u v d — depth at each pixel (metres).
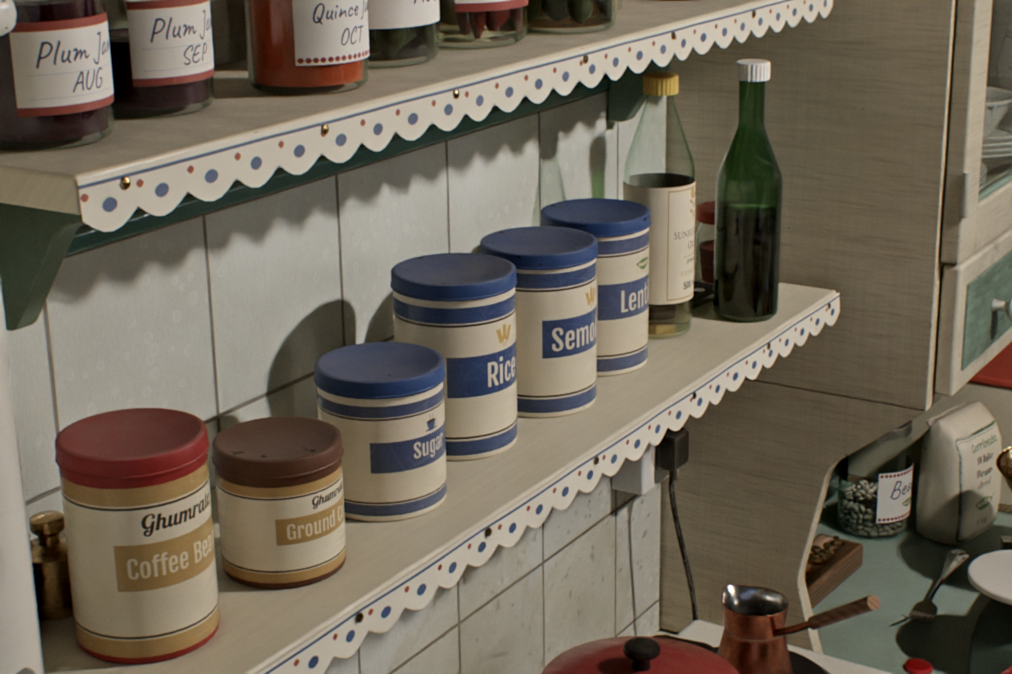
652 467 1.755
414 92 1.042
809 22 1.640
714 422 1.819
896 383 1.692
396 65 1.136
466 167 1.439
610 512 1.774
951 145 1.601
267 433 1.075
